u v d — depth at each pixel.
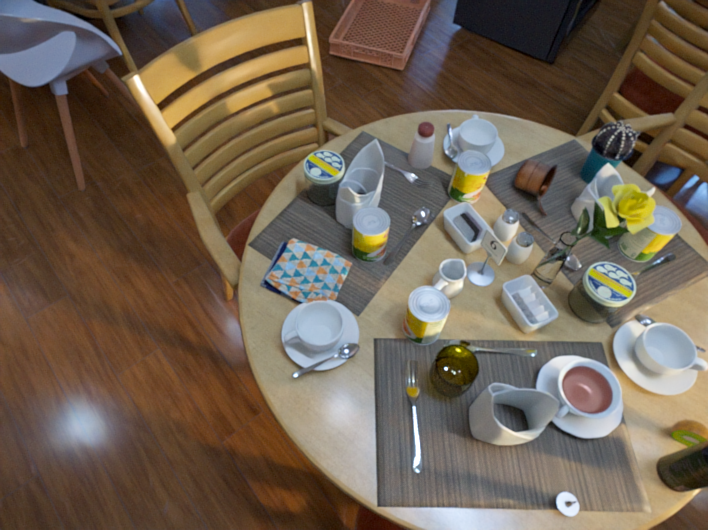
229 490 1.468
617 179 1.062
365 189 1.141
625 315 0.991
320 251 1.033
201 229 1.166
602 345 0.955
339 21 2.605
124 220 2.000
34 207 2.030
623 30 2.744
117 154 2.196
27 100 2.376
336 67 2.546
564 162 1.215
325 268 1.010
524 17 2.470
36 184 2.096
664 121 1.384
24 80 1.792
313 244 1.074
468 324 0.976
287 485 1.477
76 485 1.472
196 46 1.081
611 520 0.795
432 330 0.897
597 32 2.733
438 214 1.123
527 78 2.516
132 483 1.476
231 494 1.463
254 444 1.539
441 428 0.866
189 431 1.558
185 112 1.127
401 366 0.927
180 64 1.072
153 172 2.142
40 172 2.132
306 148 1.420
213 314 1.779
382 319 0.980
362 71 2.532
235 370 1.667
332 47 2.565
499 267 1.049
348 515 1.437
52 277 1.853
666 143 1.445
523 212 1.125
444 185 1.170
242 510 1.440
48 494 1.459
